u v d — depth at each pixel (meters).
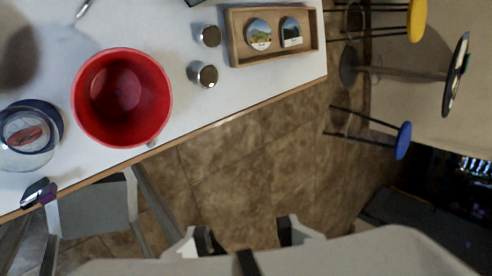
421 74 1.615
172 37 0.323
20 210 0.250
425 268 0.081
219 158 1.512
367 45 2.261
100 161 0.304
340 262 0.096
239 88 0.418
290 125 1.854
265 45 0.409
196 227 0.160
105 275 0.101
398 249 0.095
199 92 0.373
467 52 1.561
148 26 0.298
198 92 0.372
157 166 1.265
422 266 0.082
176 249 0.134
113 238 1.192
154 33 0.306
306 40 0.485
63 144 0.268
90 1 0.241
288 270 0.097
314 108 1.996
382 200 3.660
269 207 1.973
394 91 2.208
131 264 0.110
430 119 1.977
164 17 0.307
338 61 2.058
